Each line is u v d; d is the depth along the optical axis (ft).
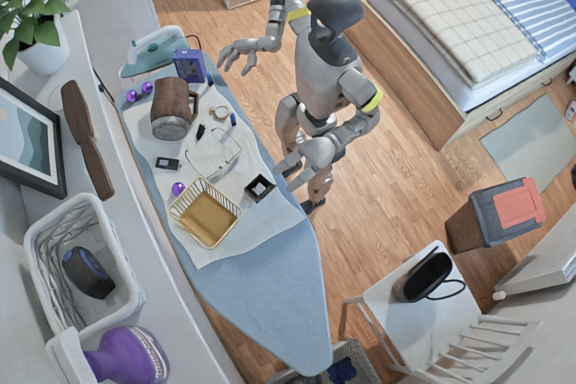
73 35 2.037
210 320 5.741
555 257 4.460
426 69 6.054
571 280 4.101
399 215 6.552
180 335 1.493
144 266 1.584
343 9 2.574
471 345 4.921
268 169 3.647
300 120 4.400
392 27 6.358
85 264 1.348
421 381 4.854
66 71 1.934
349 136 3.276
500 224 4.881
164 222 3.467
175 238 3.417
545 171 6.941
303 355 3.107
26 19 1.450
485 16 5.638
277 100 7.241
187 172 3.627
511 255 6.333
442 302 4.612
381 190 6.695
